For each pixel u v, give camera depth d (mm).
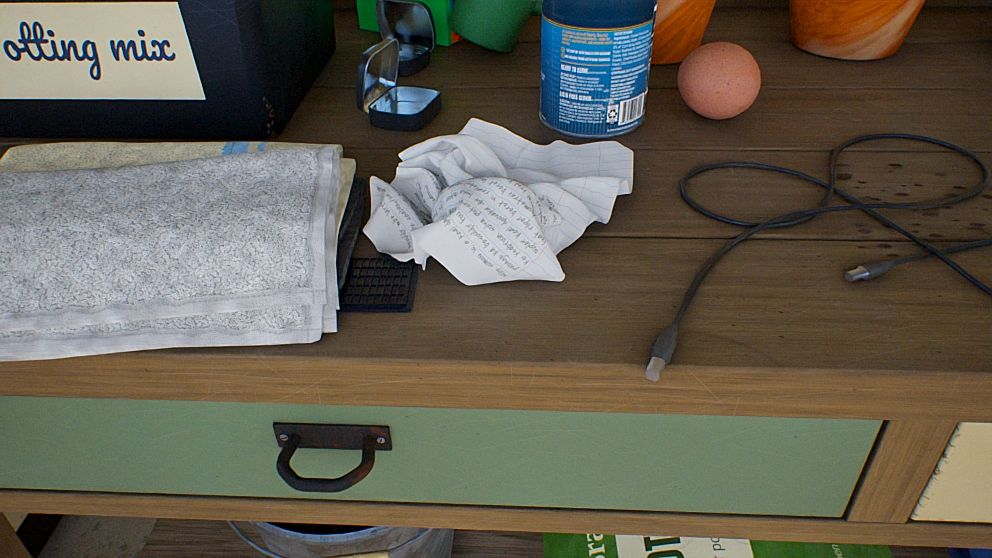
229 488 518
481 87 669
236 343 381
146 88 559
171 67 546
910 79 660
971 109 606
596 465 481
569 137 579
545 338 386
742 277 425
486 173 483
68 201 422
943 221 469
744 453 466
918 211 480
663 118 604
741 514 506
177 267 391
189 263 391
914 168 527
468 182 420
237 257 392
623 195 504
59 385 399
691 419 451
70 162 485
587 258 444
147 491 525
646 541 899
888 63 693
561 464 482
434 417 463
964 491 476
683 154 552
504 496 506
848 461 465
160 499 529
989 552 984
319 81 686
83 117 578
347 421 469
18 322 381
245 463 500
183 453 498
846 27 676
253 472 506
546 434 466
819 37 696
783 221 473
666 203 494
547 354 376
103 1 518
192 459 501
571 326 393
